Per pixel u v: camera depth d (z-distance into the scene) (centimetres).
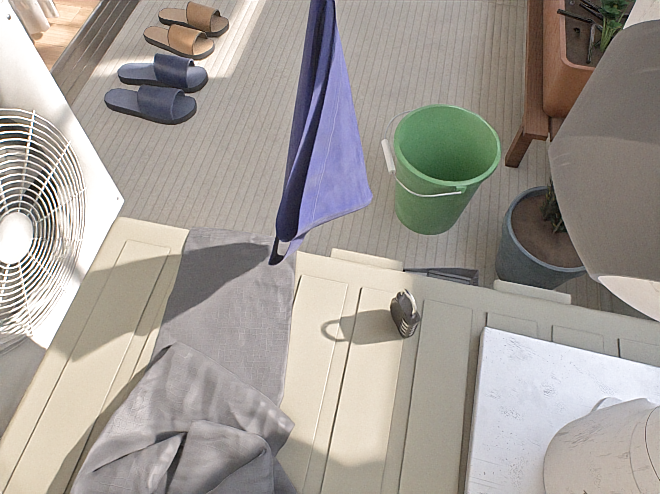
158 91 149.7
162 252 67.1
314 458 55.0
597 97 11.6
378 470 54.3
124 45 171.2
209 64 167.3
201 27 172.0
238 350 60.4
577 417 55.8
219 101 158.9
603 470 44.1
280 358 60.0
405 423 57.0
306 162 41.0
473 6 185.5
